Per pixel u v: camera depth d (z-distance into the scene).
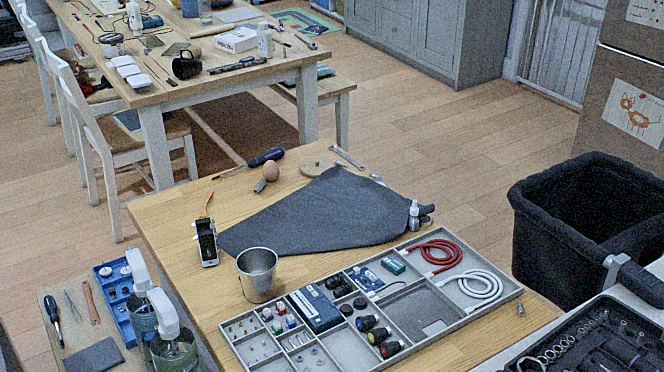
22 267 2.599
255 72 2.464
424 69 4.237
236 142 3.476
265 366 0.992
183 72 2.346
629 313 1.024
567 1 3.655
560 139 3.437
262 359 1.004
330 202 1.381
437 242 1.240
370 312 1.089
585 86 3.719
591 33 3.583
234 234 1.289
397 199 1.373
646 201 1.410
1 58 4.459
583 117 2.860
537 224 1.282
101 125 2.707
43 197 3.043
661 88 2.483
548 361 0.950
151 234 1.296
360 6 4.647
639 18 2.469
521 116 3.681
